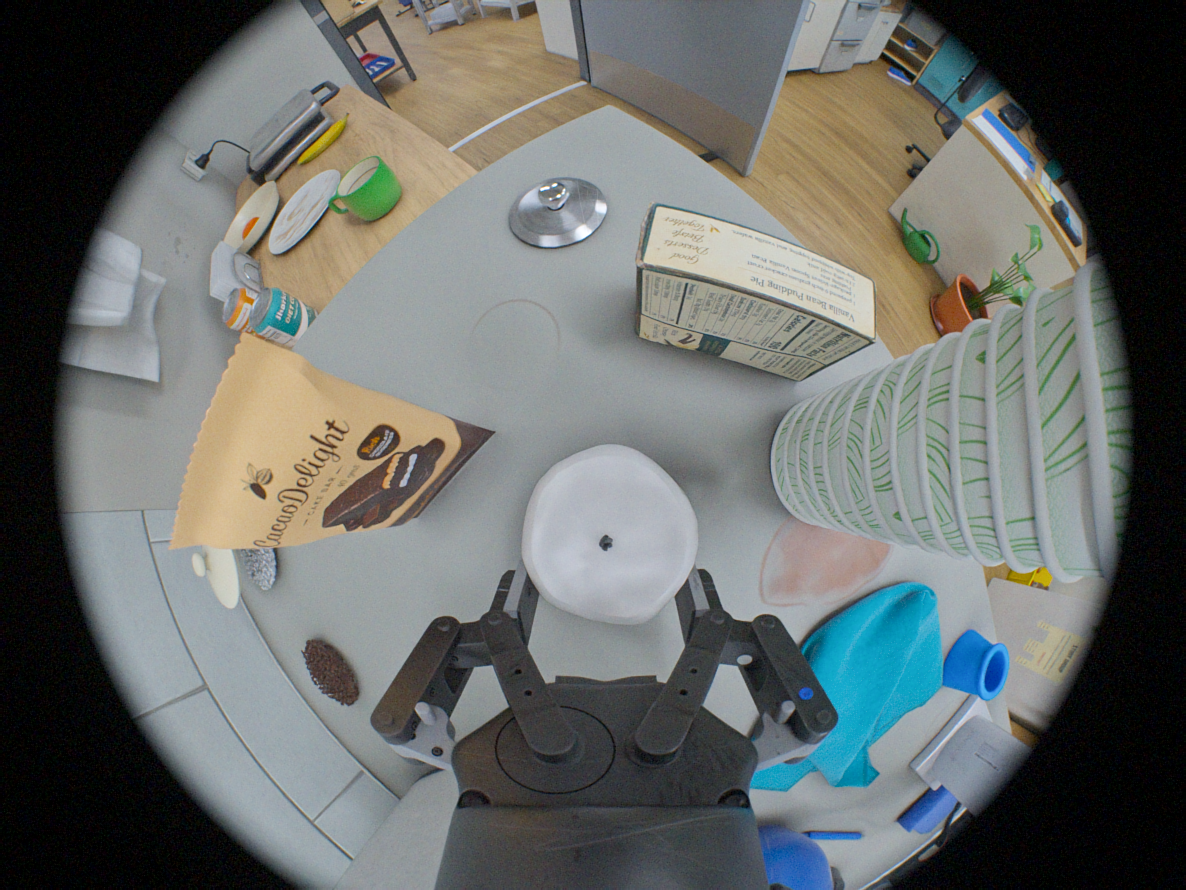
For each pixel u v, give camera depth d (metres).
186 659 0.118
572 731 0.073
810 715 0.071
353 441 0.094
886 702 0.162
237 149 0.464
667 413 0.218
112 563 0.089
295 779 0.129
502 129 1.285
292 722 0.182
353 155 0.467
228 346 0.410
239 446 0.062
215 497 0.061
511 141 1.269
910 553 0.194
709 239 0.135
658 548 0.145
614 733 0.079
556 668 0.208
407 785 0.203
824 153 1.166
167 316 0.249
